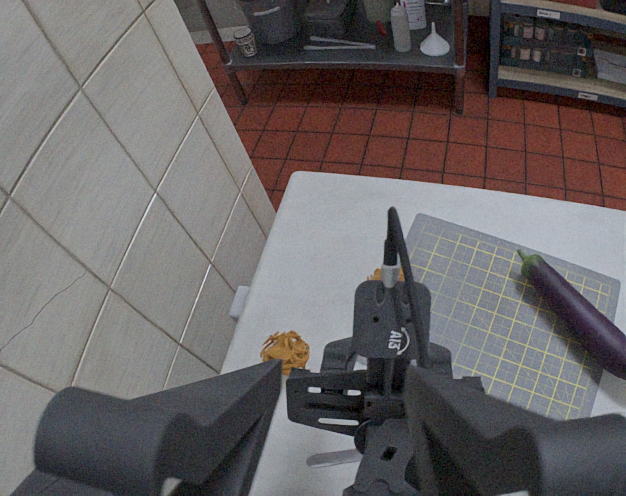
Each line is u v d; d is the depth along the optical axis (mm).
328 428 350
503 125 1750
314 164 1853
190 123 678
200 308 783
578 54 1555
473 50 2025
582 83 1629
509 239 574
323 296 595
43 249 445
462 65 1597
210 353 833
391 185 657
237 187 852
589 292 508
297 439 510
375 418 298
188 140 682
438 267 575
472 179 1653
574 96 1649
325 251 627
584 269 524
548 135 1678
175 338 720
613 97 1560
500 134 1730
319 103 2034
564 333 493
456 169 1691
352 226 637
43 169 428
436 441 101
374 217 637
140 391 641
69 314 494
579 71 1624
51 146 433
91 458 52
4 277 396
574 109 1717
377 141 1843
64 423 54
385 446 262
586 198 1501
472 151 1717
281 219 670
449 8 1826
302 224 658
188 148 685
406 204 636
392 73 2041
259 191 940
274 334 551
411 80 1991
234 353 582
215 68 2386
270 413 115
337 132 1917
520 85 1717
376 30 1826
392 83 2005
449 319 539
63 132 446
